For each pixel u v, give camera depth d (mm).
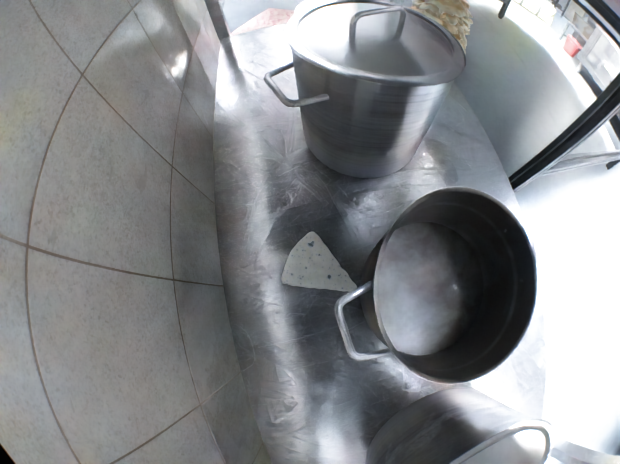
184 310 351
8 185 68
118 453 90
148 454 128
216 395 343
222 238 431
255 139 489
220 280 538
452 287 385
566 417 353
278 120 501
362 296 362
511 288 296
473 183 446
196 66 552
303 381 356
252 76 551
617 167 678
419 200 282
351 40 247
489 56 868
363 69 232
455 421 219
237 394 422
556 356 470
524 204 634
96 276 181
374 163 396
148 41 293
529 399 296
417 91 236
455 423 215
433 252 404
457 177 450
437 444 191
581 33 767
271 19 943
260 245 425
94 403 106
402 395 340
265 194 452
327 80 252
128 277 237
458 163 460
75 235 159
